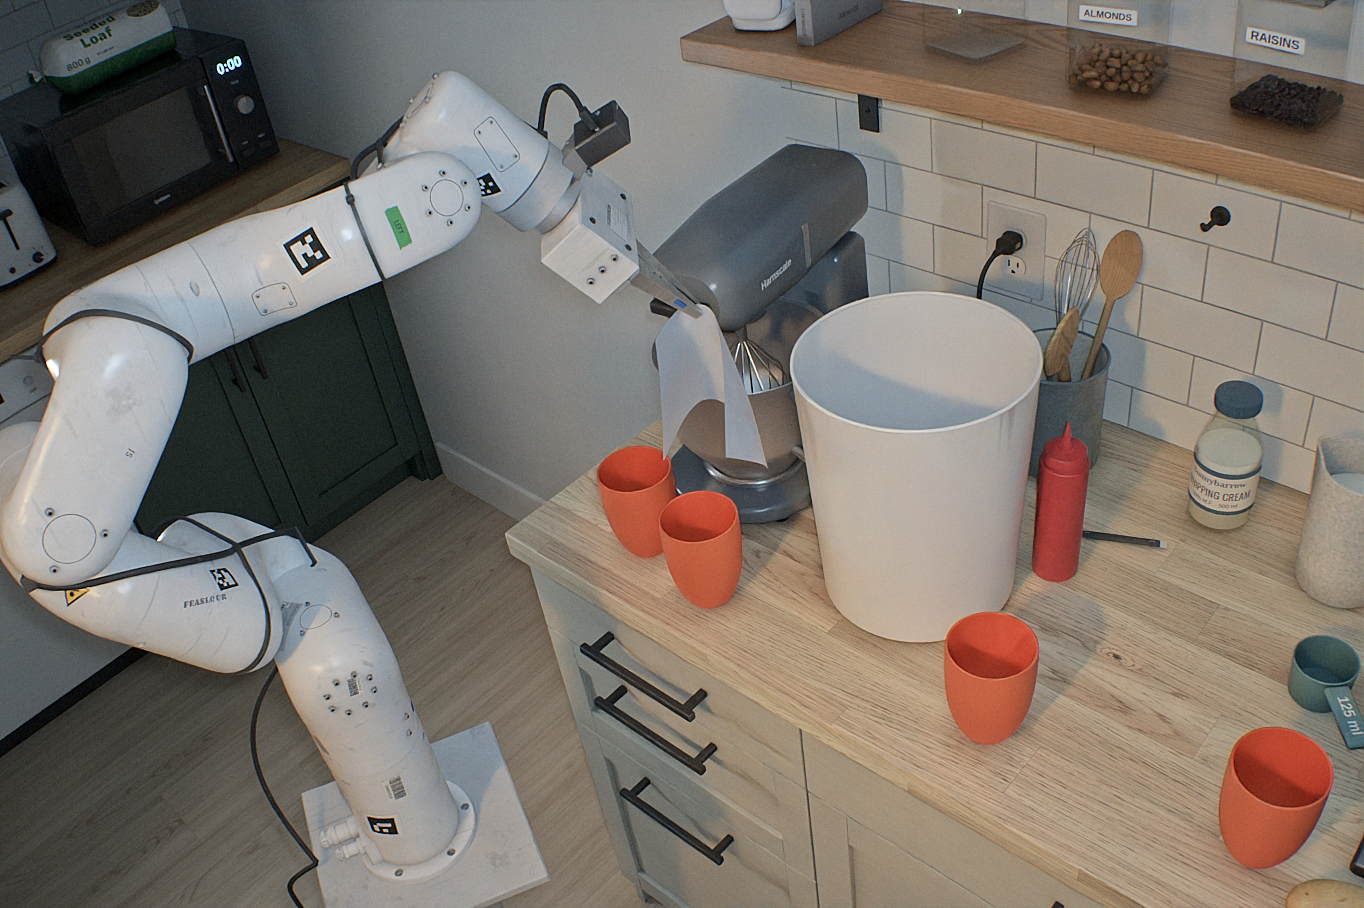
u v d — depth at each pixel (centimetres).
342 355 282.6
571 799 230.2
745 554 143.6
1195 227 129.9
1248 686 117.4
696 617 136.5
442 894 113.5
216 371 258.0
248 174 263.6
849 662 128.1
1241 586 128.1
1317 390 129.6
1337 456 122.3
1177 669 120.6
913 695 123.3
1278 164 98.0
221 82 250.5
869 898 144.3
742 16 136.4
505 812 120.4
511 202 96.4
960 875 124.4
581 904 211.5
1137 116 107.4
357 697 99.8
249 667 94.5
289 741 251.1
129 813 240.3
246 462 272.8
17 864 232.4
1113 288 138.7
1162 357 142.6
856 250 147.3
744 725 140.2
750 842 157.9
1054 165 138.7
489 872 114.9
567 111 199.0
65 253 245.8
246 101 254.3
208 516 100.3
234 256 83.7
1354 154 97.0
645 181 195.0
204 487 266.6
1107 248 138.0
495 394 273.2
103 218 241.8
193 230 243.4
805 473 148.6
